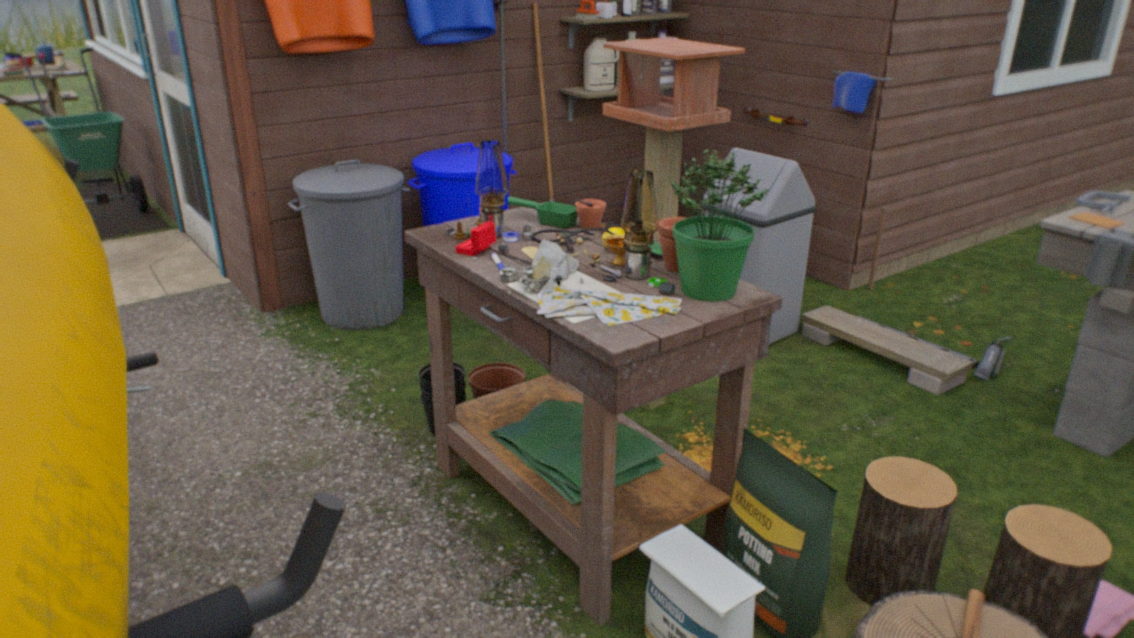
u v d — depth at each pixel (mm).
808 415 3255
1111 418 2947
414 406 3303
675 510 2359
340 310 3895
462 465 2936
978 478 2880
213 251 4683
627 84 2884
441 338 2641
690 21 4838
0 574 351
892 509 2190
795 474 2082
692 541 2085
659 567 2059
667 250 2260
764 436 3116
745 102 4650
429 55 4165
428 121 4285
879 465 2322
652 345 1900
